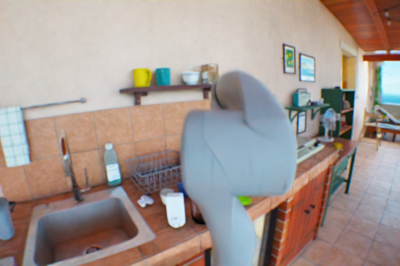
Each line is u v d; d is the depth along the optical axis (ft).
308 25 6.861
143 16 3.348
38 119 2.603
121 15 3.118
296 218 3.927
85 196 2.859
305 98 6.307
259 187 0.396
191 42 4.021
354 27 9.375
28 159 2.441
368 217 5.522
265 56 5.460
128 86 3.426
